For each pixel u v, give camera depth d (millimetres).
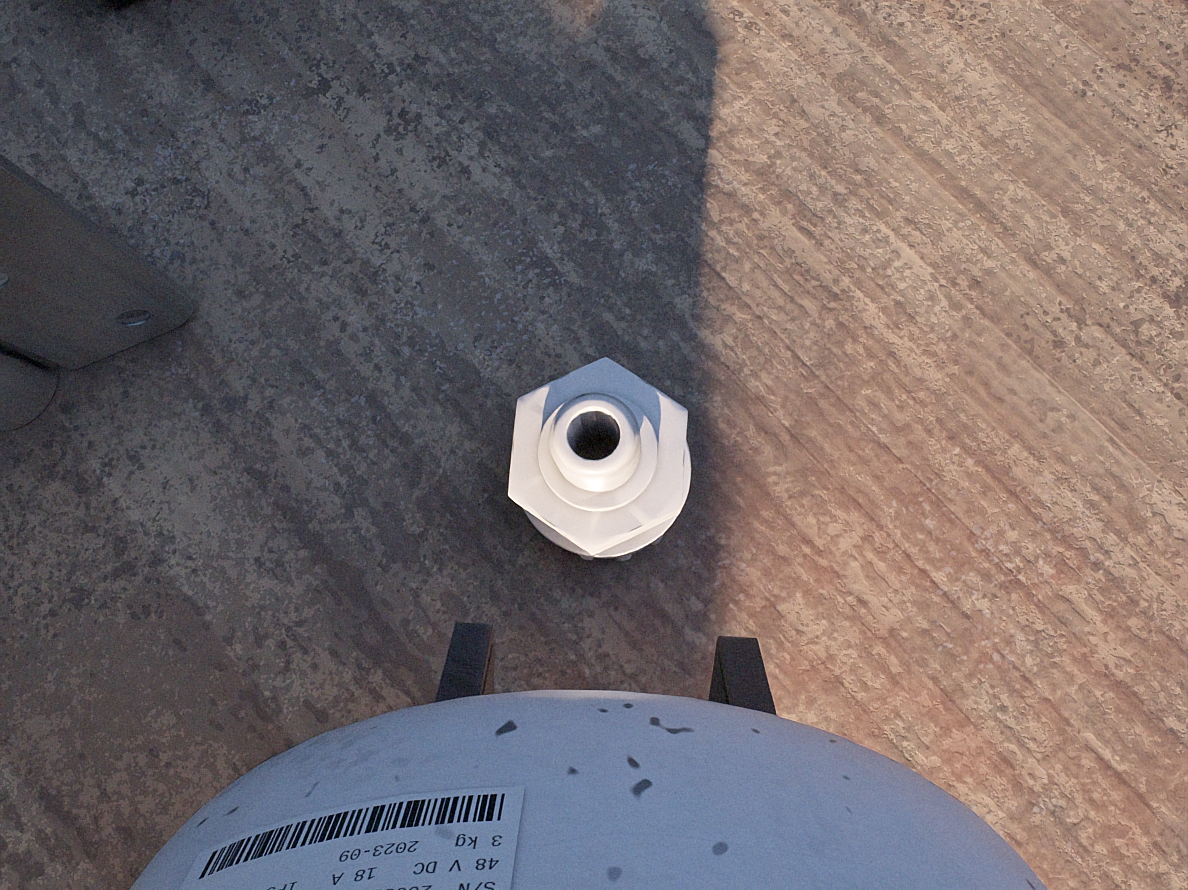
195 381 187
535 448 139
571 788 54
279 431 184
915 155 188
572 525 137
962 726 167
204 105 199
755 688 88
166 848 63
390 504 180
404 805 53
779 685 170
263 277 190
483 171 192
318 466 182
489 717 62
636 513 136
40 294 159
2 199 133
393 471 181
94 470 184
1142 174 185
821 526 175
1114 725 165
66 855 171
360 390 185
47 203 138
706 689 170
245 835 56
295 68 199
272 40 201
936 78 191
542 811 52
